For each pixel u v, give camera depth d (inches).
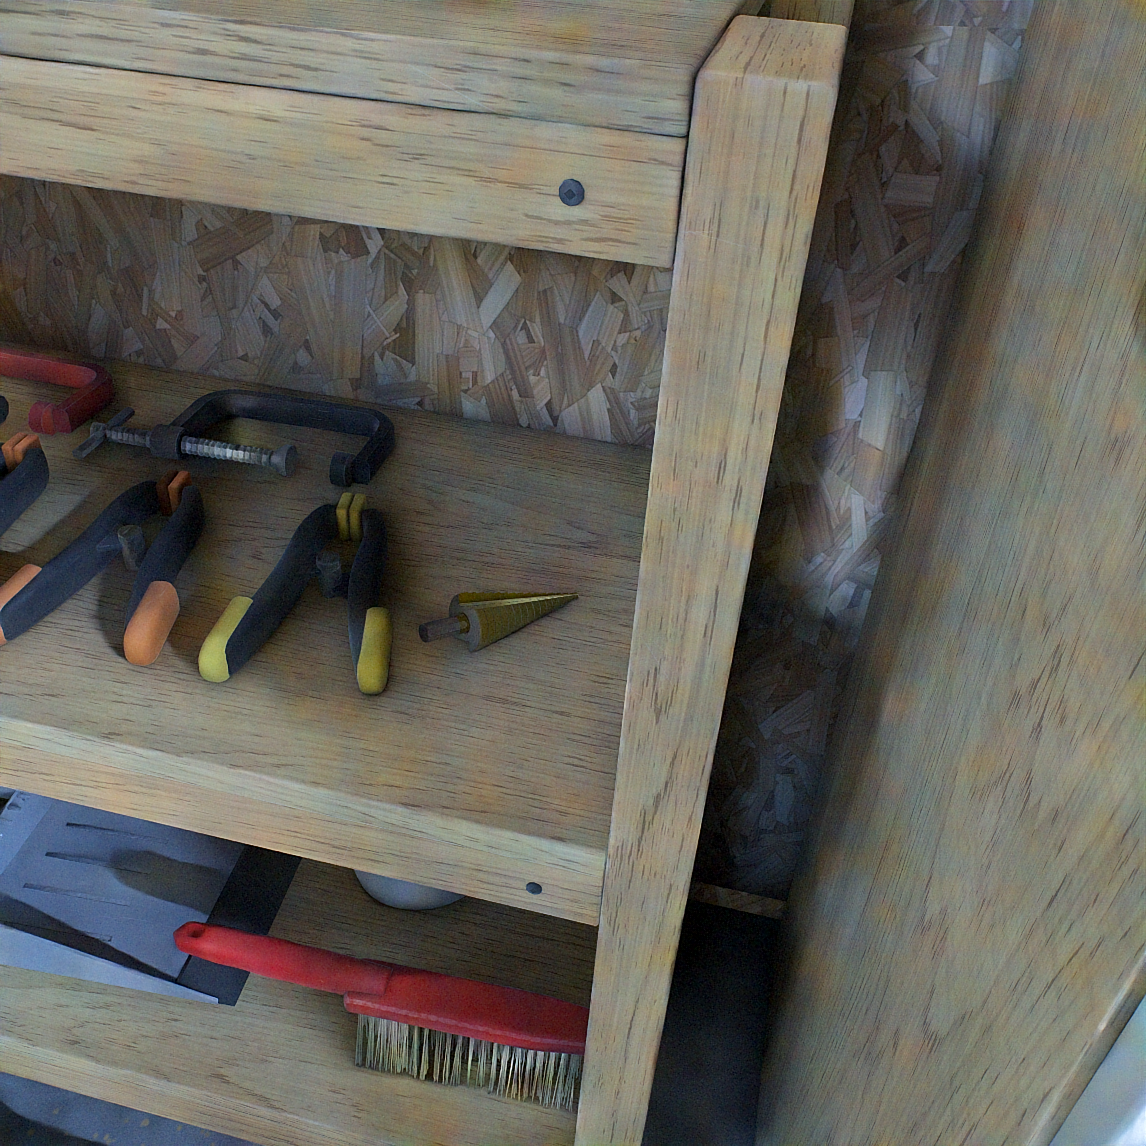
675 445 14.06
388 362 30.81
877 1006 18.22
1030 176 18.39
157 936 31.36
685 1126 34.34
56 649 22.41
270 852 33.92
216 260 30.21
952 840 15.08
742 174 11.95
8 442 26.95
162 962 30.70
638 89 11.69
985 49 23.07
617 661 23.06
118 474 27.76
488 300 29.01
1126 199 12.44
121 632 22.94
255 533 26.04
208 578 24.56
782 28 13.50
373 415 29.45
